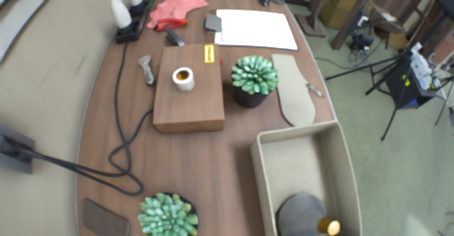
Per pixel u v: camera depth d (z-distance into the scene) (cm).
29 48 17.7
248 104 41.1
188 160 38.2
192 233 24.0
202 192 35.6
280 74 47.4
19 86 16.5
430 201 91.4
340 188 33.0
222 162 38.4
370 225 92.5
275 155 38.9
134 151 38.2
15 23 10.6
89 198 32.3
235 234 32.2
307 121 42.1
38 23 18.3
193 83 35.9
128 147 38.5
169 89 36.5
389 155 116.3
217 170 37.6
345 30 133.3
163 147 39.0
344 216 30.4
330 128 36.4
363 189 105.2
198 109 34.9
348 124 127.0
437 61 159.1
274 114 43.4
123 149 38.2
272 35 54.6
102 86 45.2
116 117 40.4
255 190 36.1
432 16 116.8
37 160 21.5
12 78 14.1
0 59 9.3
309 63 51.0
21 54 15.6
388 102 140.0
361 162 114.1
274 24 57.4
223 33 53.8
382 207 97.7
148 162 37.5
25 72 17.9
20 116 17.3
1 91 11.3
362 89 143.2
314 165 38.1
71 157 34.3
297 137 40.3
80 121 40.0
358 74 150.9
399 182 105.4
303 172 37.5
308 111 43.1
